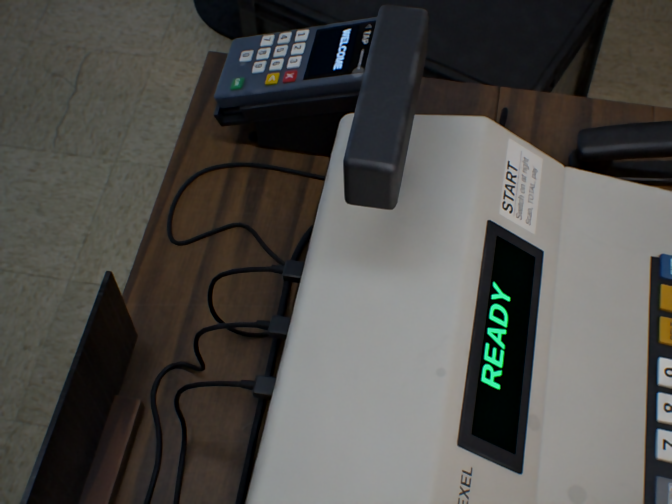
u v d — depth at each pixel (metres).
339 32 0.953
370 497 0.600
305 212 0.967
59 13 2.421
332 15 1.807
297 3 1.823
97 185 2.140
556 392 0.681
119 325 0.835
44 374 1.902
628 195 0.776
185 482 0.824
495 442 0.634
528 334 0.686
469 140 0.739
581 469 0.654
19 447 1.824
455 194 0.714
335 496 0.604
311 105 0.940
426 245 0.694
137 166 2.165
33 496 0.706
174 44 2.358
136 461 0.834
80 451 0.786
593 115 1.025
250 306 0.912
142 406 0.852
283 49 0.966
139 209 2.104
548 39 1.765
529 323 0.691
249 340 0.893
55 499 0.749
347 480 0.608
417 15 0.676
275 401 0.649
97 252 2.048
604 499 0.646
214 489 0.820
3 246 2.060
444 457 0.610
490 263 0.691
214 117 1.033
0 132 2.224
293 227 0.958
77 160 2.177
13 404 1.870
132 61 2.331
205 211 0.970
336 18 1.795
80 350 0.758
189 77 2.301
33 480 0.704
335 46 0.944
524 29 1.780
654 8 2.392
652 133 0.940
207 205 0.974
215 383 0.742
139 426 0.851
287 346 0.671
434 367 0.640
